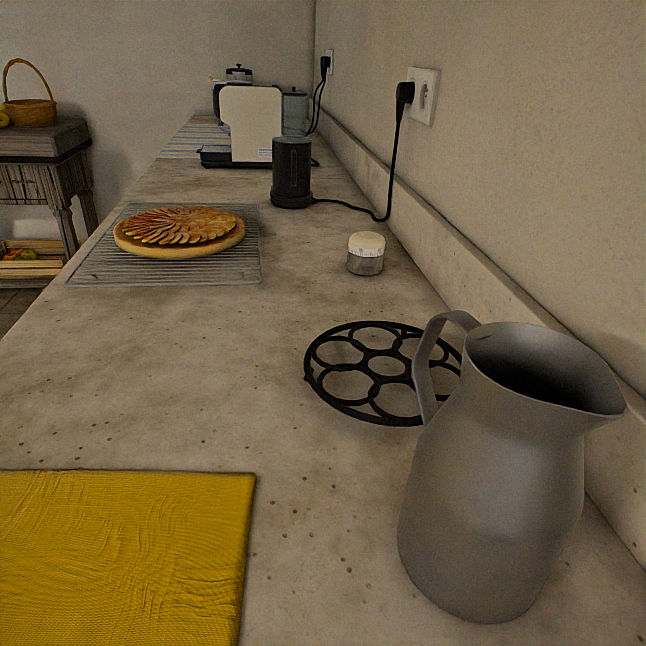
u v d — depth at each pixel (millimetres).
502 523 247
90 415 446
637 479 337
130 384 489
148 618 290
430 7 757
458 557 272
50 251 2468
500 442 240
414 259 807
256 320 614
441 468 267
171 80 2217
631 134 359
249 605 302
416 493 292
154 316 611
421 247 770
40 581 306
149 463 399
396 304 671
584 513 375
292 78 2280
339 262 794
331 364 536
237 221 853
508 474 241
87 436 423
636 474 337
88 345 547
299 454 415
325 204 1087
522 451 236
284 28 2165
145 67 2175
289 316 627
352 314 640
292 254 816
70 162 2129
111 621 287
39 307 618
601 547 349
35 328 573
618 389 226
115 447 413
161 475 384
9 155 1873
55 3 2006
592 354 254
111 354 534
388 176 952
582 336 420
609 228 384
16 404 455
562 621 302
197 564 320
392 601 308
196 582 310
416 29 825
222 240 773
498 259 564
